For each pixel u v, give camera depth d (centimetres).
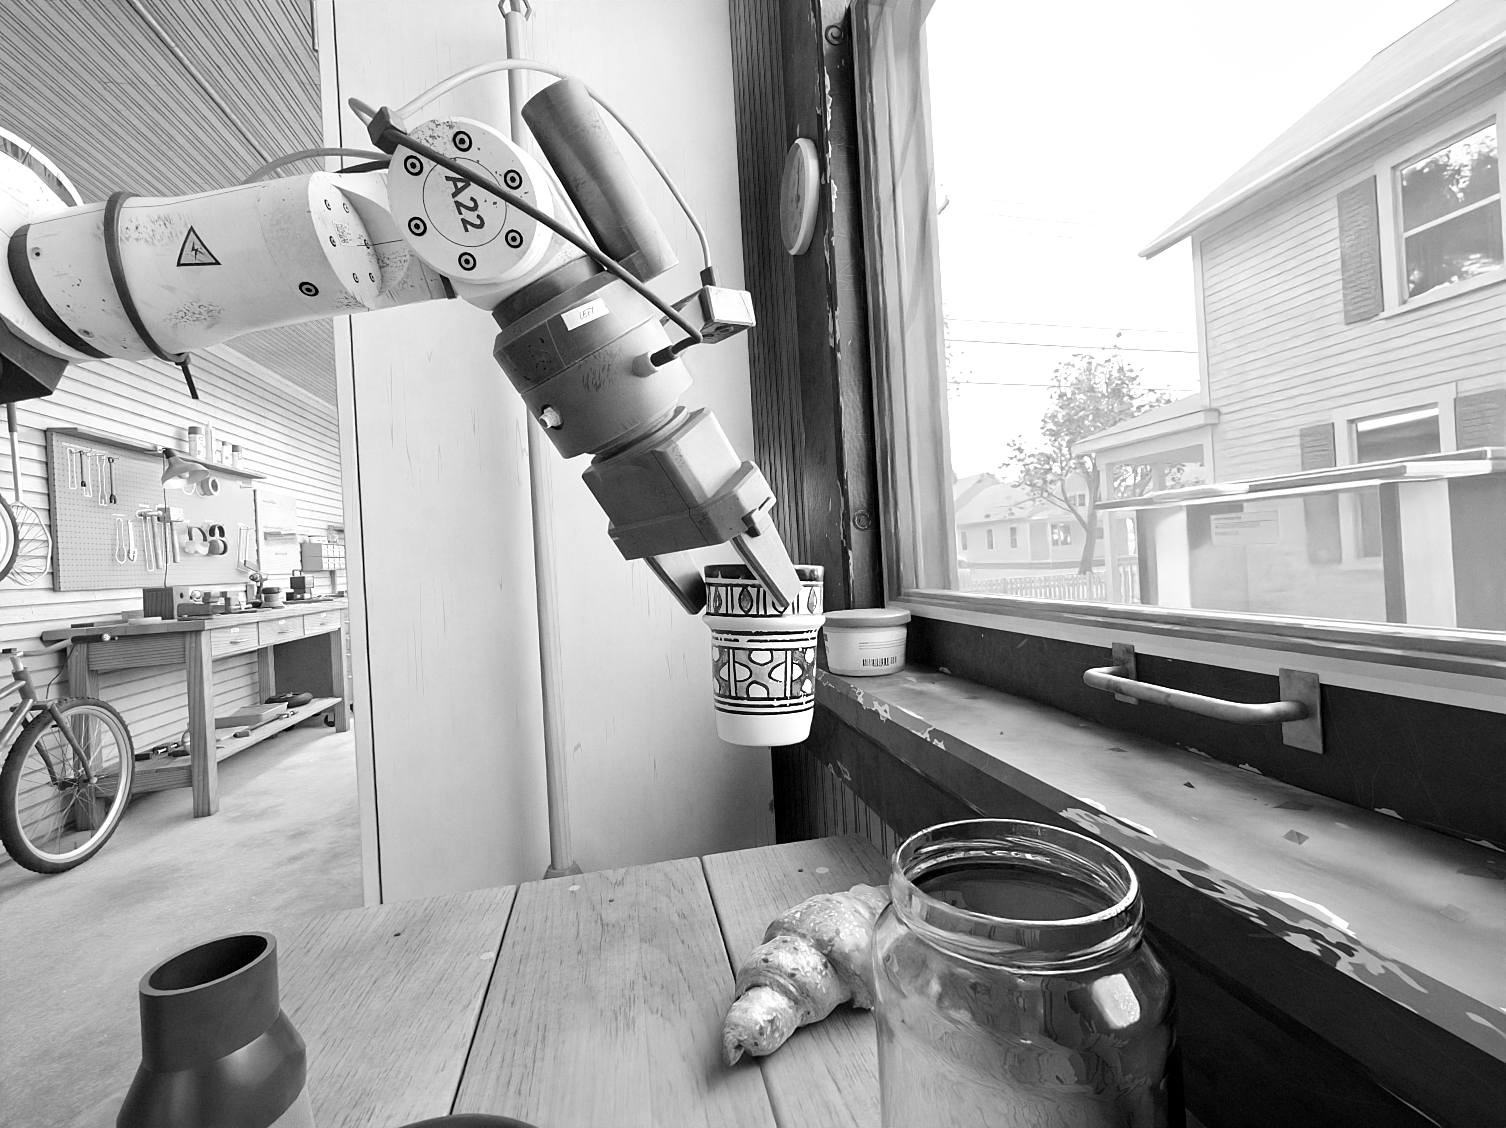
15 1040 160.6
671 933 44.7
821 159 80.4
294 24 192.7
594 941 44.2
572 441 36.3
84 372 326.9
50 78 207.7
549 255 32.9
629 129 39.5
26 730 243.6
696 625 92.2
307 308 34.2
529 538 87.8
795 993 33.9
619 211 34.1
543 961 42.3
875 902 40.1
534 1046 34.8
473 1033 36.6
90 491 322.1
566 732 88.3
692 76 93.3
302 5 186.5
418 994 39.7
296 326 419.3
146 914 219.7
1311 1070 25.4
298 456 547.2
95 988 180.0
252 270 32.1
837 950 35.5
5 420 281.8
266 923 209.4
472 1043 36.2
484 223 29.7
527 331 33.4
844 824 85.1
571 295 33.4
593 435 35.7
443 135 28.3
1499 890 22.4
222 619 320.2
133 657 306.4
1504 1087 16.4
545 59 89.2
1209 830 28.2
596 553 89.5
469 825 85.7
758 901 48.2
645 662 90.6
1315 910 21.9
